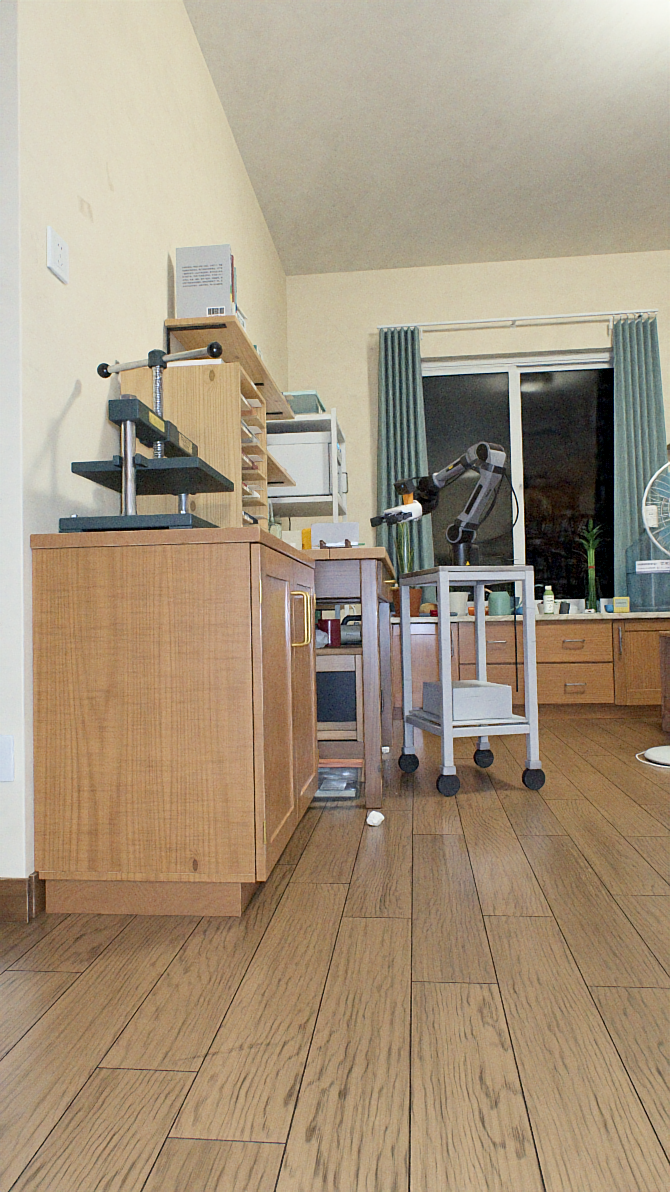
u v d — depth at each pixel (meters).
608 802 2.254
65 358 1.668
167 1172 0.773
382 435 4.535
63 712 1.474
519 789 2.447
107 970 1.227
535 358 4.650
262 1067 0.951
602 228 4.255
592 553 4.311
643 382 4.430
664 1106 0.860
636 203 4.003
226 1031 1.037
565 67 2.998
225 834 1.434
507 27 2.788
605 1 2.679
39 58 1.582
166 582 1.461
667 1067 0.934
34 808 1.474
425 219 4.119
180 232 2.544
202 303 2.387
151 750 1.454
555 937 1.317
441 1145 0.804
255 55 2.900
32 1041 1.022
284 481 3.336
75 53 1.757
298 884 1.608
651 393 4.420
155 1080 0.929
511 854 1.781
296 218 4.082
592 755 3.013
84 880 1.472
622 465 4.434
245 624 1.442
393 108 3.218
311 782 2.060
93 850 1.459
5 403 1.477
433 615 4.114
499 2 2.674
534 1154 0.788
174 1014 1.084
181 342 2.492
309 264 4.612
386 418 4.595
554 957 1.240
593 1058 0.956
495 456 2.505
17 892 1.431
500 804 2.257
